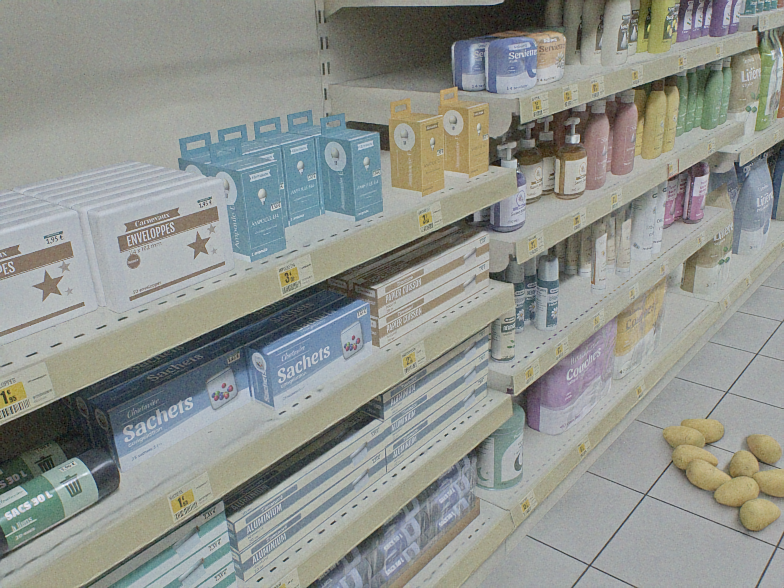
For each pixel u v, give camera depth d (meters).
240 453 0.953
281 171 1.039
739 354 2.473
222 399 1.017
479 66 1.352
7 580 0.760
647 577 1.599
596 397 1.963
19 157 1.110
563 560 1.655
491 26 1.956
